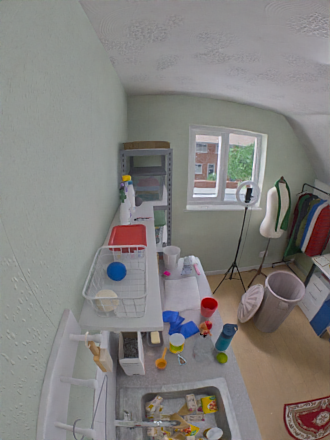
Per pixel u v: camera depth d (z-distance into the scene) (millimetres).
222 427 420
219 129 1893
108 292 459
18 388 116
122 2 218
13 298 194
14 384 113
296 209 2090
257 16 234
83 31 291
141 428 396
